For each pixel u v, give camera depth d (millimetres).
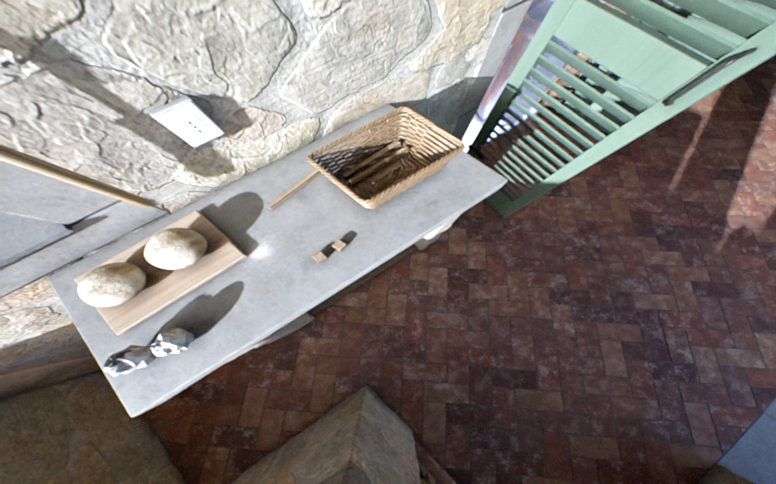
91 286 465
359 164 612
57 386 1075
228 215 601
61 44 292
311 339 1323
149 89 373
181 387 480
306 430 1131
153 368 487
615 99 1519
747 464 1088
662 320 1304
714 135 1708
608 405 1180
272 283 539
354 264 549
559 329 1304
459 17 595
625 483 1078
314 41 453
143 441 1135
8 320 615
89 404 1106
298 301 524
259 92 477
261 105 505
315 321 1355
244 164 608
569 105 1709
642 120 672
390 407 1204
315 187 622
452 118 1052
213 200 618
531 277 1404
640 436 1136
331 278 539
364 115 710
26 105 316
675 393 1189
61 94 326
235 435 1183
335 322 1350
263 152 614
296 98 533
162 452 1153
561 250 1454
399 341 1307
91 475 935
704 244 1440
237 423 1201
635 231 1484
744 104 1796
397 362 1272
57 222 471
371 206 546
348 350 1299
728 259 1406
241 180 636
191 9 326
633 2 559
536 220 1526
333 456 764
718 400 1174
